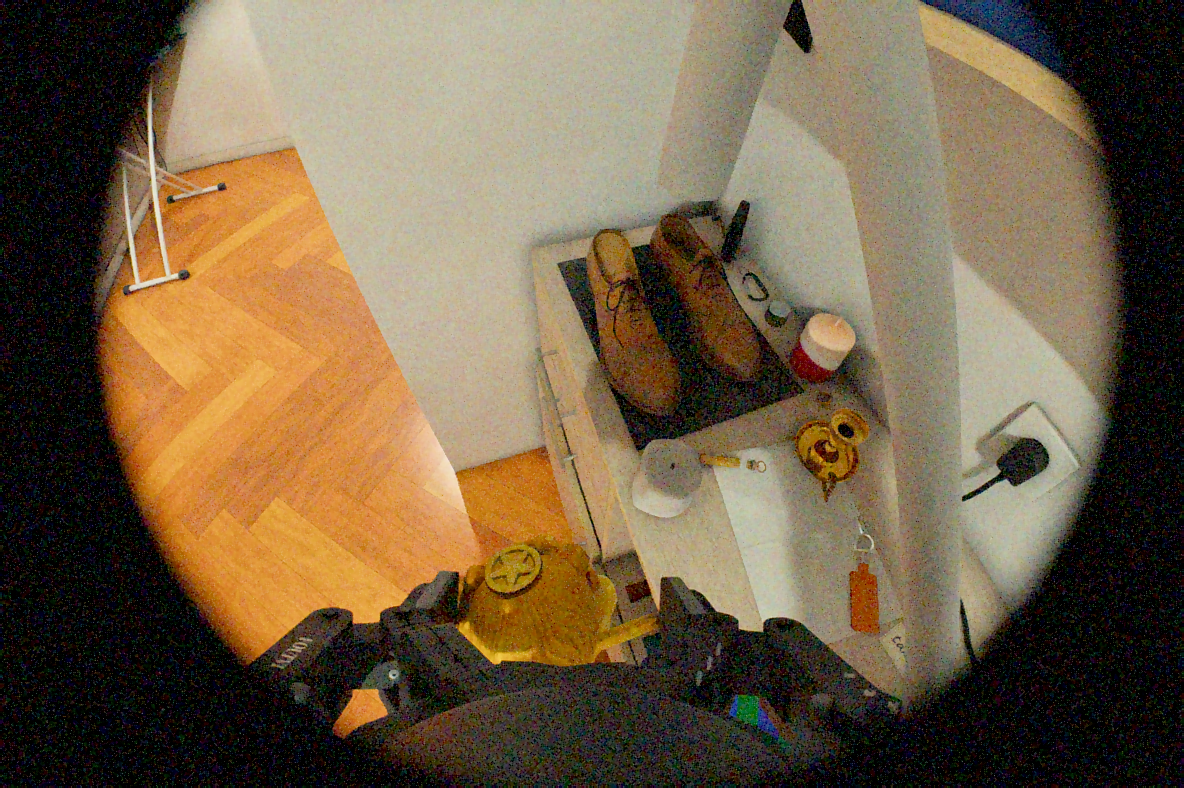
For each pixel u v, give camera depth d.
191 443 1.394
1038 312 0.393
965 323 0.475
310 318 1.816
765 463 0.578
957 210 0.458
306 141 0.593
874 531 0.519
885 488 0.557
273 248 2.102
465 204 0.758
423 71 0.588
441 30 0.559
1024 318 0.408
